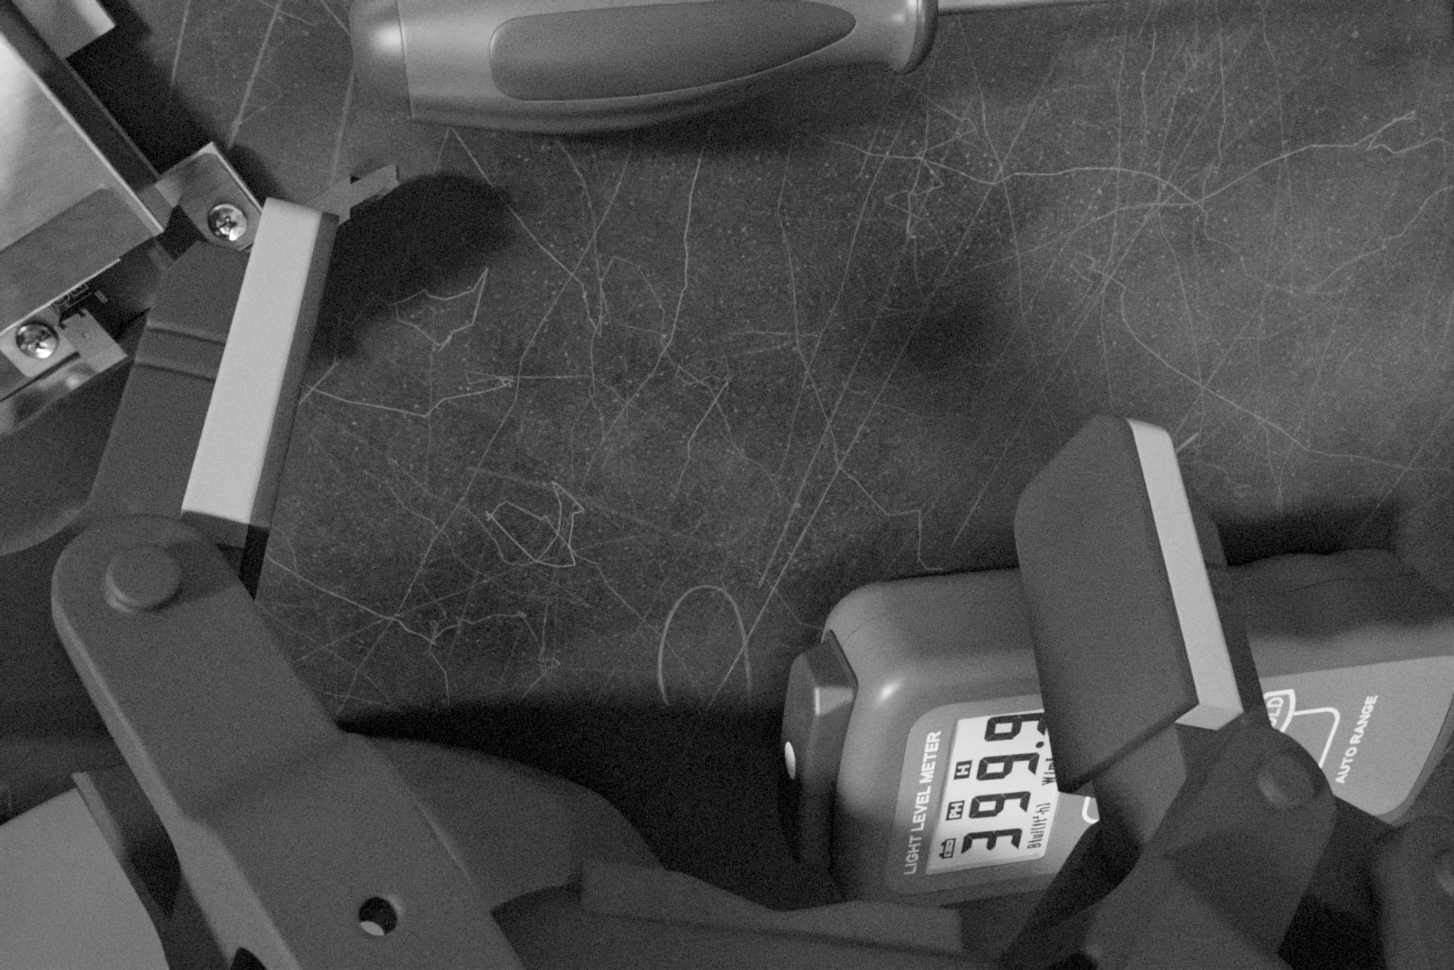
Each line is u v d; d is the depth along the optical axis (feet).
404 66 0.554
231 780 0.303
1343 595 0.843
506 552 0.776
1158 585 0.449
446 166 0.656
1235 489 0.875
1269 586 0.857
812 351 0.753
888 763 0.771
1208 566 0.485
